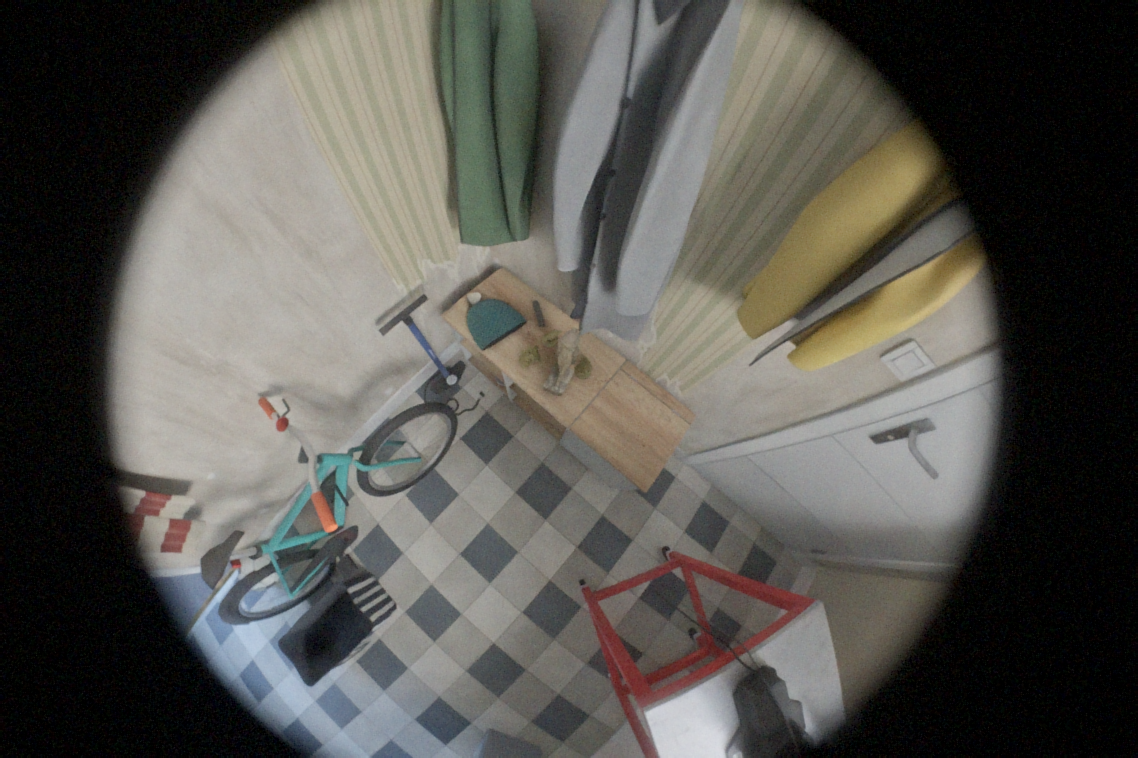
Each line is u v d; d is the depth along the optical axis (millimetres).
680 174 394
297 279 636
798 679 372
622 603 1147
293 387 827
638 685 443
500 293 1184
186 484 588
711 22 215
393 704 877
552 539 1247
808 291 362
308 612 847
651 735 349
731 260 547
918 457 400
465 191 703
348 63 380
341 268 731
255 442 791
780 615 1100
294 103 363
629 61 286
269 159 401
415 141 642
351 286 800
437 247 987
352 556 1135
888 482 555
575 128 357
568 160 407
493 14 348
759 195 415
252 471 835
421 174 732
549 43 417
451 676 969
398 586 1108
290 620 962
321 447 1122
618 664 539
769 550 1252
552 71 467
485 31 379
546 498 1318
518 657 1029
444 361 1535
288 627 946
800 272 358
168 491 529
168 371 432
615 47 263
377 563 1138
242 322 563
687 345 831
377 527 1202
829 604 915
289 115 372
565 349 856
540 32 404
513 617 1101
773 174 373
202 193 328
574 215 535
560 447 1417
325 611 1006
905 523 564
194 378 506
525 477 1350
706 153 368
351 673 910
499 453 1386
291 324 697
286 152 420
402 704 883
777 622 458
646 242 519
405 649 997
